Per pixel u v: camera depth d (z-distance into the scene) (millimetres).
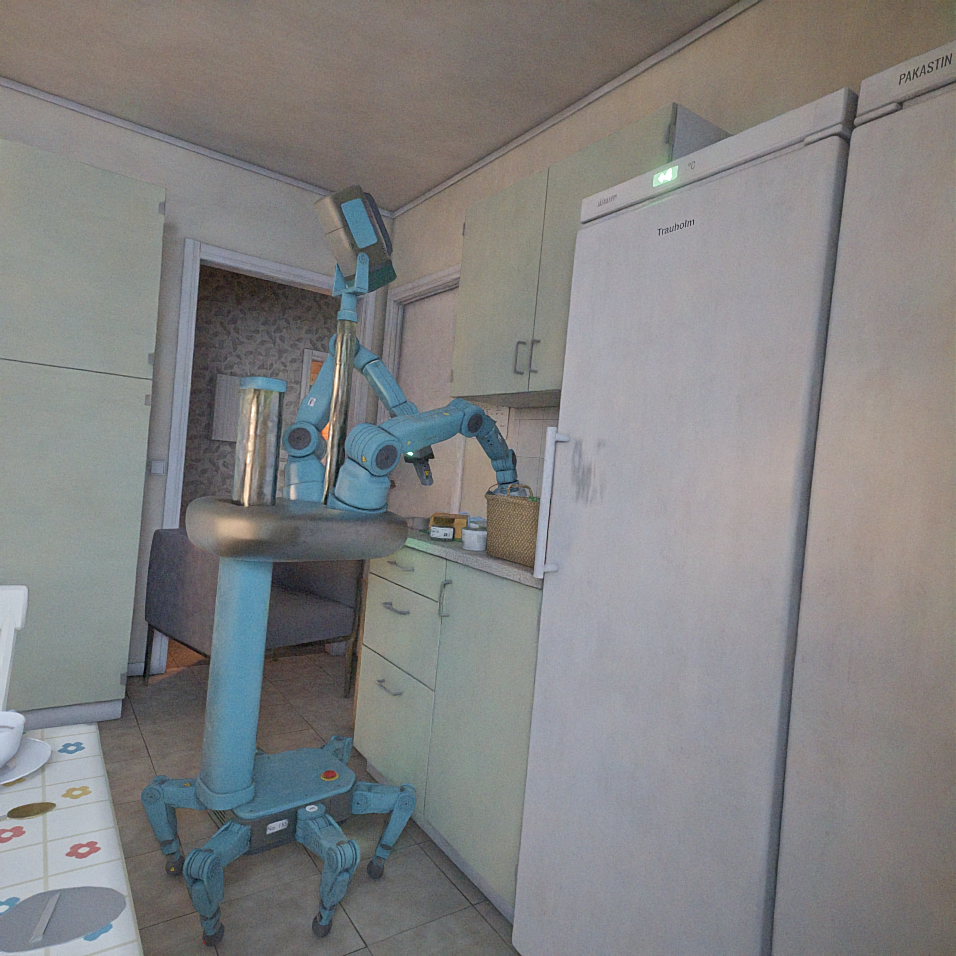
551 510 1522
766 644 1067
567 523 1474
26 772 748
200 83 2618
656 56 2168
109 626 2571
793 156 1087
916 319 920
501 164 2891
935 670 875
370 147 2997
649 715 1252
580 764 1394
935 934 862
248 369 5300
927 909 870
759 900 1057
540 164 2660
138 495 2595
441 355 3330
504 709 1652
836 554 985
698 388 1207
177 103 2790
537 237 2106
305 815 1627
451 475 3176
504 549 1761
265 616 1629
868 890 927
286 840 1645
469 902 1745
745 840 1078
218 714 1601
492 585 1728
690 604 1191
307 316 5543
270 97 2664
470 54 2264
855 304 988
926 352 907
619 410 1365
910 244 934
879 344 956
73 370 2449
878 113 992
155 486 3153
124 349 2536
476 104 2564
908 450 916
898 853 899
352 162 3166
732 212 1174
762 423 1097
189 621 2731
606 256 1428
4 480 2357
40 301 2382
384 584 2245
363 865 1856
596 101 2410
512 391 2162
